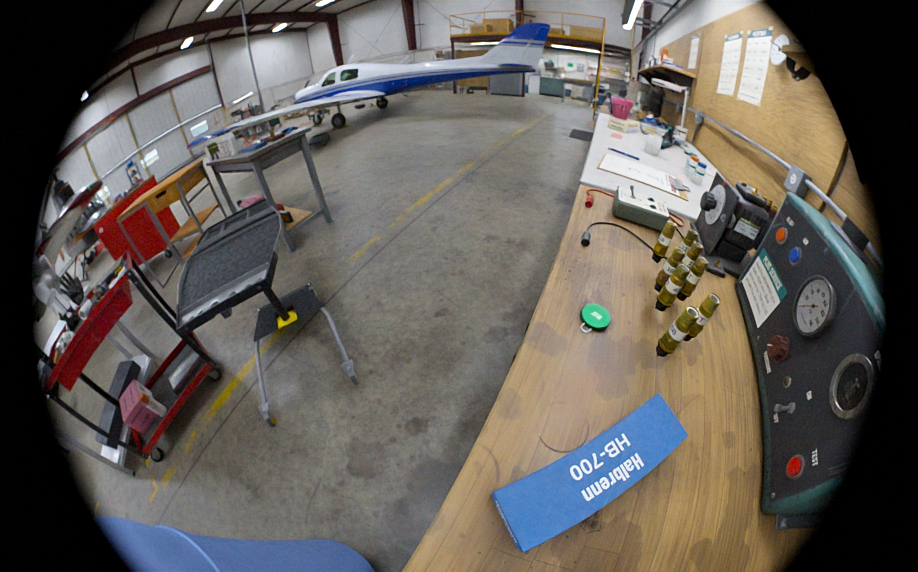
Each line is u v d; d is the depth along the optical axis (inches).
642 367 11.91
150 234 78.76
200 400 45.58
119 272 25.81
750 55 17.28
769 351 8.90
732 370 10.85
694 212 23.39
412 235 84.26
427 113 244.72
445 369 52.59
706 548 5.27
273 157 64.80
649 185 27.29
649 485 8.05
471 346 55.99
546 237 81.15
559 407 11.03
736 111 27.61
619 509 7.65
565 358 12.69
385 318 61.90
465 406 47.23
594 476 7.53
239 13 227.05
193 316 25.86
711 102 38.04
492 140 157.55
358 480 37.98
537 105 285.04
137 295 75.43
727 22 19.74
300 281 72.35
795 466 4.33
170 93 263.76
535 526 6.64
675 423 8.28
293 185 128.70
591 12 271.43
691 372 11.28
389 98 411.82
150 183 73.92
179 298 27.78
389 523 33.24
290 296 59.71
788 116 13.49
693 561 5.09
